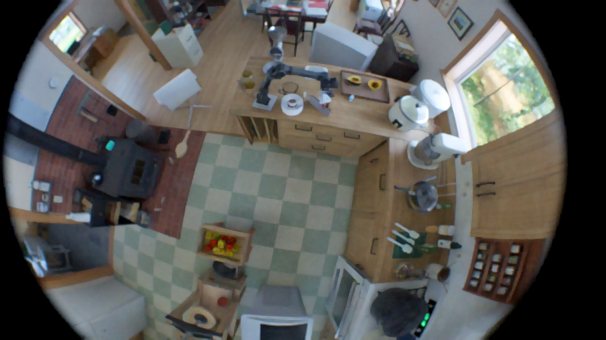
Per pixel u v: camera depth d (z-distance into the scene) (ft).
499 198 1.662
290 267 6.079
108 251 5.880
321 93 3.806
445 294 2.561
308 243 6.338
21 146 1.521
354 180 6.989
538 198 0.843
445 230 3.297
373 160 5.323
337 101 4.564
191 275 5.882
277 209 6.689
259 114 4.444
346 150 6.188
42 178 2.536
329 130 4.790
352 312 3.456
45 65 1.740
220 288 4.522
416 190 3.489
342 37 6.003
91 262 5.552
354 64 6.542
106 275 5.007
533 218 0.853
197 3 7.965
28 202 1.782
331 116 4.437
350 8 10.202
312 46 7.013
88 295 3.040
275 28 4.004
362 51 5.791
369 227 4.665
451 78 4.117
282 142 6.408
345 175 7.044
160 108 7.935
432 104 3.849
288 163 7.173
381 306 2.714
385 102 4.536
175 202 6.705
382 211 4.156
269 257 6.186
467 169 3.293
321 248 6.280
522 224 1.045
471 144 3.621
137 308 4.551
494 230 1.576
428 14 4.317
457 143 3.062
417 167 4.081
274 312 3.870
